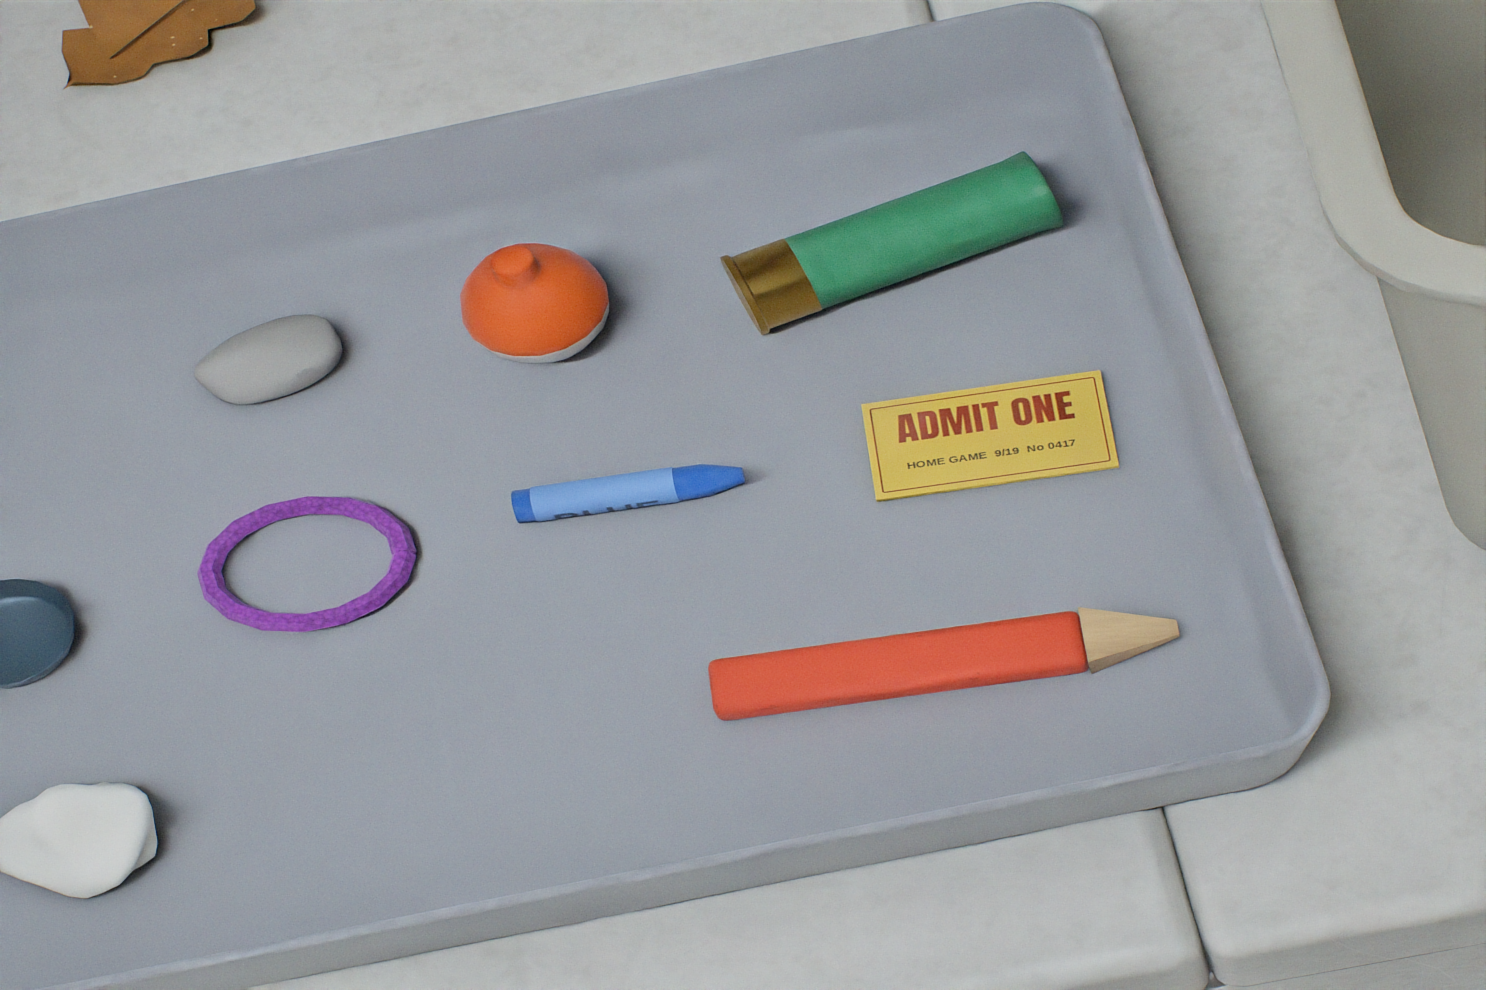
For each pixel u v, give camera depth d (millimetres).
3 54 978
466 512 879
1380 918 794
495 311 872
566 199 918
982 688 833
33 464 906
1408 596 830
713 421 880
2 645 880
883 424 870
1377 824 804
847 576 853
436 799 841
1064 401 865
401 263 919
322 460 893
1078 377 867
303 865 838
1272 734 814
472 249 917
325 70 957
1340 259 878
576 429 886
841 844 790
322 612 865
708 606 855
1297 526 844
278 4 971
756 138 912
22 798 859
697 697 844
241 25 970
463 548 874
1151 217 853
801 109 906
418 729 851
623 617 857
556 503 866
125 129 959
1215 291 879
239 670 867
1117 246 884
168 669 870
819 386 880
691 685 845
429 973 823
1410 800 805
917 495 859
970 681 827
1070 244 889
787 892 819
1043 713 827
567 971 818
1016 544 850
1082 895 807
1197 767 780
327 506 879
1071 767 819
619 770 837
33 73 973
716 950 814
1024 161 878
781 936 813
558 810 835
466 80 948
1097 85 883
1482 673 818
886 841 794
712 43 941
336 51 960
